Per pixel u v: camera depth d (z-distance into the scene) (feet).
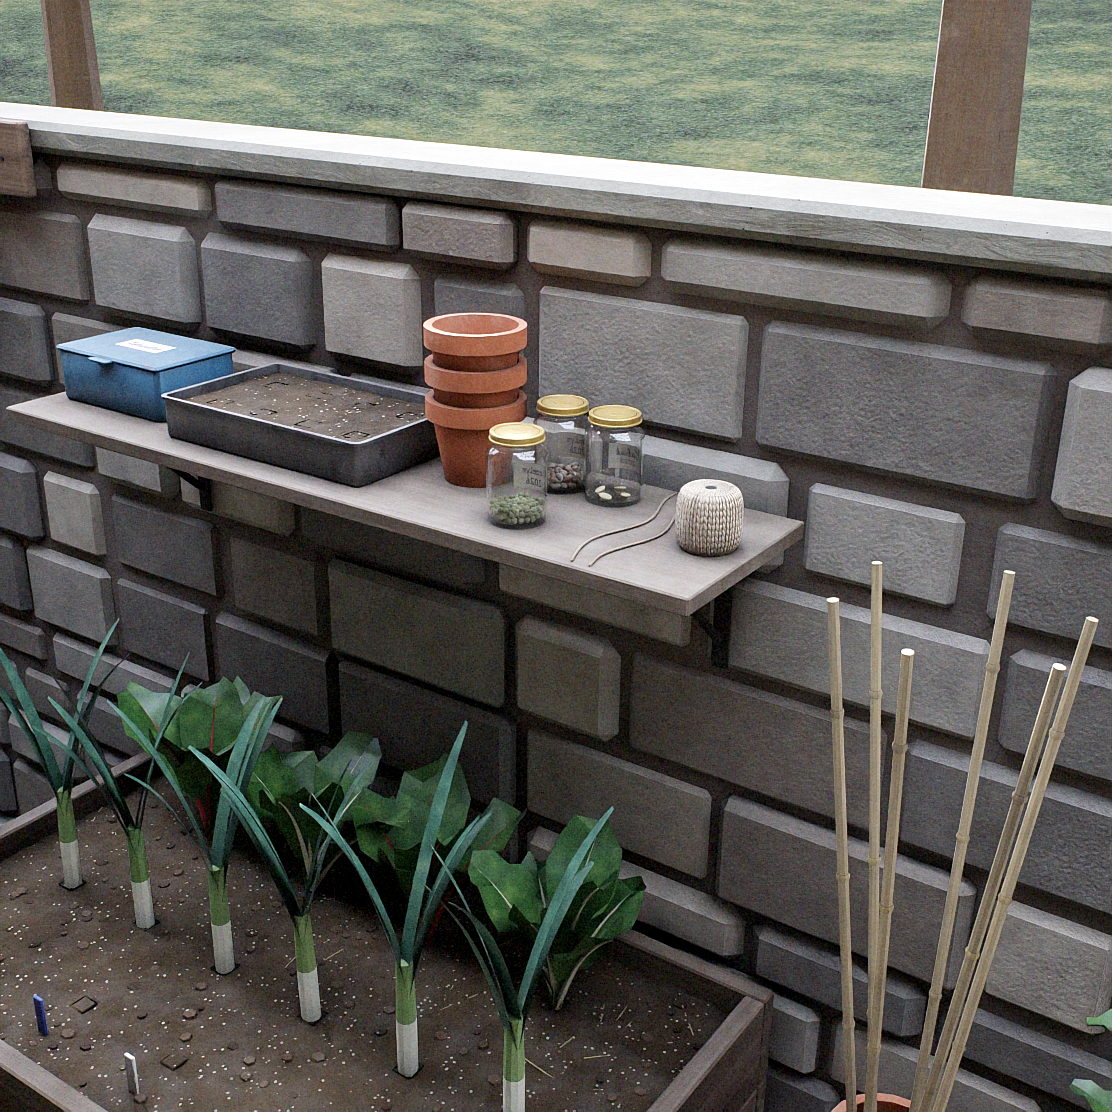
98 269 7.524
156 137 6.937
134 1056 6.016
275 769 7.120
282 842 7.511
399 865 6.371
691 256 5.425
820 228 5.052
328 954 6.662
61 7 18.935
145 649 8.443
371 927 6.837
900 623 5.447
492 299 6.072
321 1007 6.322
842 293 5.113
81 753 9.270
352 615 7.186
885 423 5.199
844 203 5.025
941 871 5.687
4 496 8.720
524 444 5.219
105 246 7.430
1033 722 5.222
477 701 6.966
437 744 7.106
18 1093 5.757
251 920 6.900
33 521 8.665
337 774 7.209
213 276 7.021
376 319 6.483
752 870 6.179
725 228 5.276
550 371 6.033
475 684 6.823
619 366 5.818
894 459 5.223
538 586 6.453
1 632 9.340
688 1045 6.126
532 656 6.558
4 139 7.463
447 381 5.543
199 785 7.308
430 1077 5.926
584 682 6.420
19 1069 5.751
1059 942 5.451
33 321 8.005
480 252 5.978
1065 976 5.482
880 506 5.328
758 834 6.096
